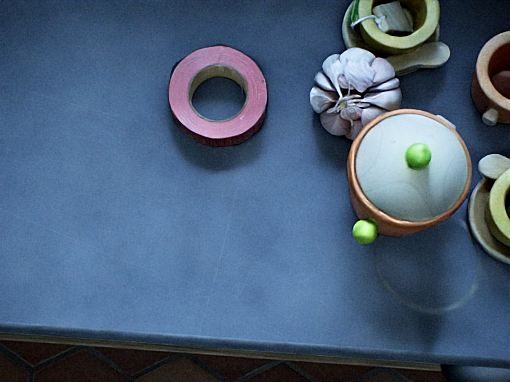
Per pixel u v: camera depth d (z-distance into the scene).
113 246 0.601
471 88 0.615
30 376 1.434
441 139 0.531
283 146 0.615
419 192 0.523
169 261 0.598
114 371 1.433
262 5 0.640
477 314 0.586
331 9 0.638
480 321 0.585
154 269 0.597
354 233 0.542
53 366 1.436
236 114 0.601
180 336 0.587
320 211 0.604
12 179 0.613
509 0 0.637
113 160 0.615
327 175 0.610
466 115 0.618
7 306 0.593
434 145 0.527
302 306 0.589
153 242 0.601
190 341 0.589
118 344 1.312
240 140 0.610
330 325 0.586
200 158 0.614
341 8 0.638
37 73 0.631
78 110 0.624
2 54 0.635
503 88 0.613
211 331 0.587
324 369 1.427
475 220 0.591
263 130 0.618
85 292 0.594
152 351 1.438
